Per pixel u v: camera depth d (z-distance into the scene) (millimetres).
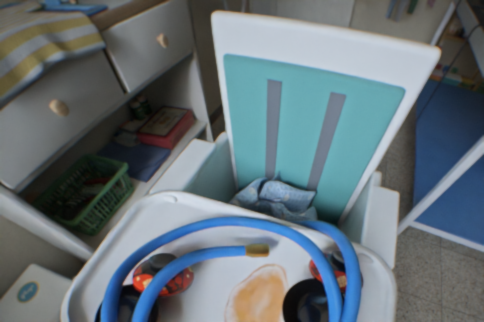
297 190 403
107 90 486
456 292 1041
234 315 251
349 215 464
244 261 282
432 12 1686
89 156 702
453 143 1234
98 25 415
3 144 347
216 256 251
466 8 965
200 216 313
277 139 366
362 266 282
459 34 1609
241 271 276
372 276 276
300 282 235
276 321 249
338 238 240
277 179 435
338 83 261
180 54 651
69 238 544
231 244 293
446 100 1484
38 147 399
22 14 402
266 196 405
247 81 297
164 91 893
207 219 293
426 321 975
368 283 272
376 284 271
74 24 373
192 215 314
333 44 238
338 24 1881
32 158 396
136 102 876
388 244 286
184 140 904
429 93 1520
